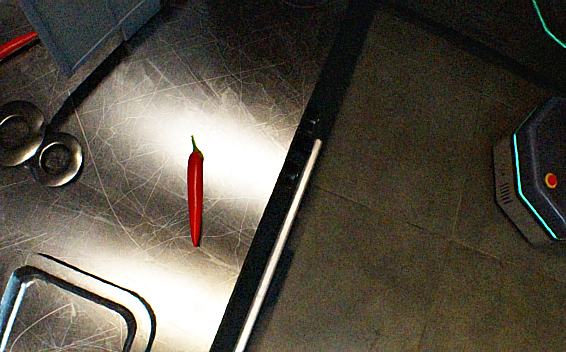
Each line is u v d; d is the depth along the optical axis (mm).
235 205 435
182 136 447
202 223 425
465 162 1465
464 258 1366
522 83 1607
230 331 1209
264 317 1233
